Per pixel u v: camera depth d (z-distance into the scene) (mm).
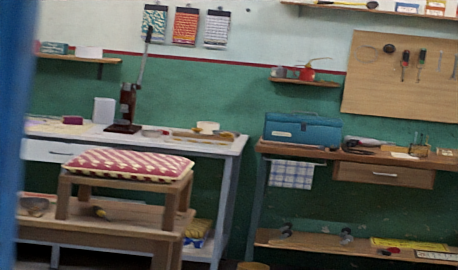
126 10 5890
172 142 5374
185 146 5334
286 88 5900
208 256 5448
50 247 5970
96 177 3940
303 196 5997
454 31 5781
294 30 5843
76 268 5585
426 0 5698
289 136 5684
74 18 5919
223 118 5954
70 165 3917
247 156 5981
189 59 5912
